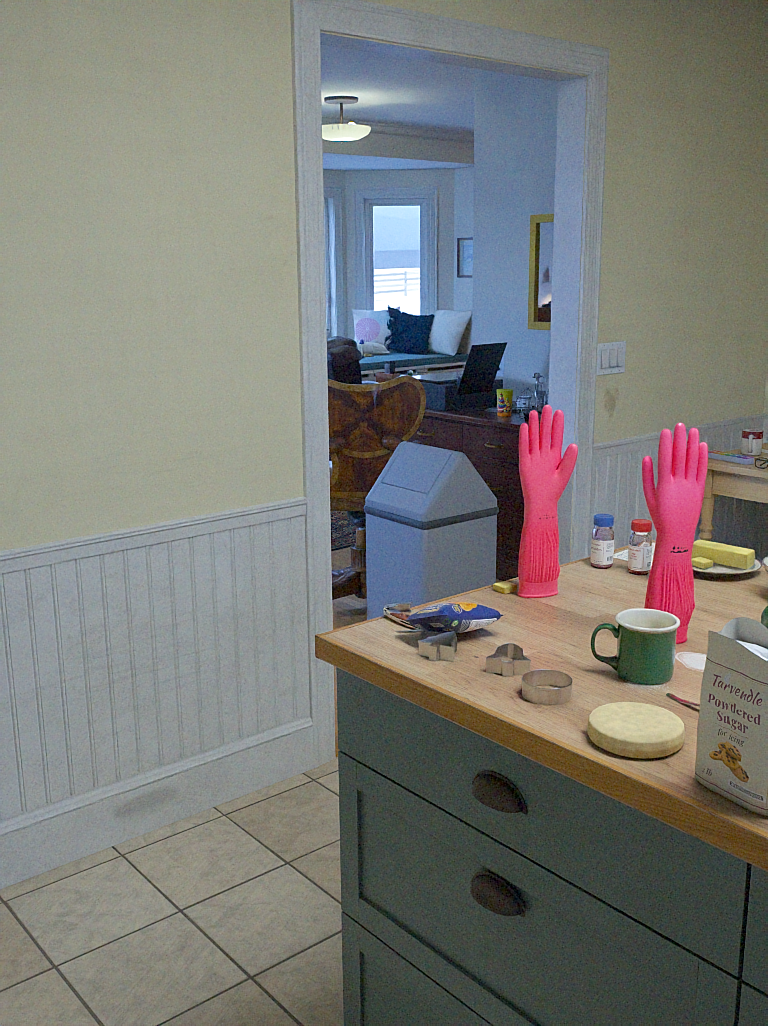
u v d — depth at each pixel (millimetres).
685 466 1574
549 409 1784
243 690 2936
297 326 2843
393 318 9700
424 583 3634
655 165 3717
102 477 2549
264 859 2669
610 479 3862
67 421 2466
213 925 2402
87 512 2540
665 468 1556
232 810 2909
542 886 1386
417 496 3641
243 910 2457
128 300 2512
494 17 3104
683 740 1268
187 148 2541
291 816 2875
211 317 2666
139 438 2595
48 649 2531
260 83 2639
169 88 2484
